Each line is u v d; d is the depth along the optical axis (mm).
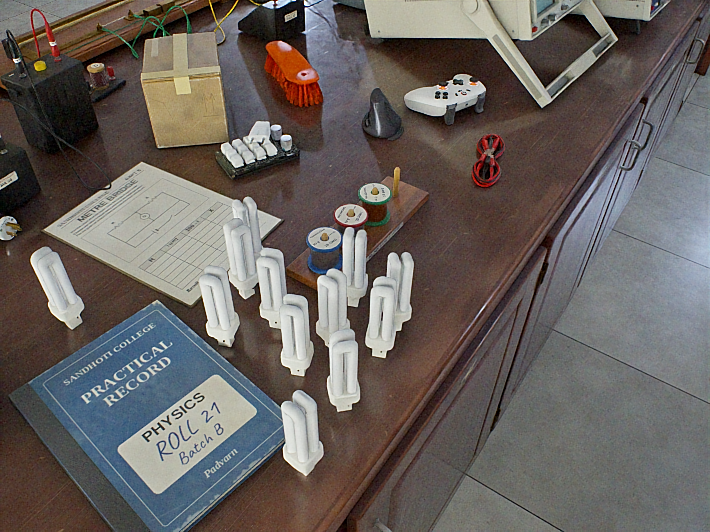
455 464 1253
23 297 833
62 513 621
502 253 912
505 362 1254
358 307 831
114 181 1018
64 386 716
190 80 1012
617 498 1563
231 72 1302
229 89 1250
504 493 1571
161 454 657
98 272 870
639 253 2231
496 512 1534
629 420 1729
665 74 1613
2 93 1231
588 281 2124
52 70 1022
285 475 657
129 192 998
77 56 1285
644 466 1628
